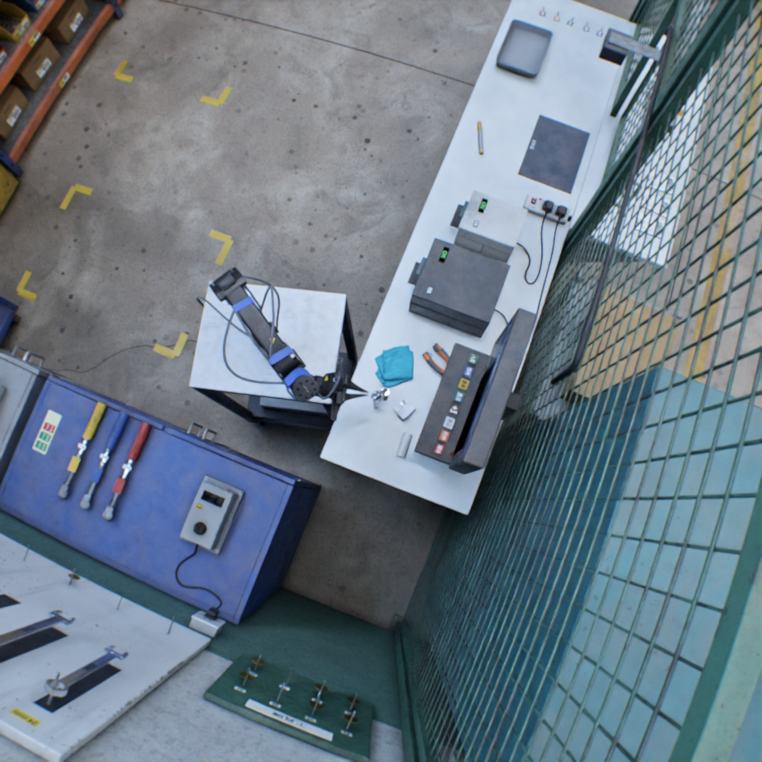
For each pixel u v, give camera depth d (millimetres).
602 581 883
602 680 853
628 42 1446
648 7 2036
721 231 3002
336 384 1435
